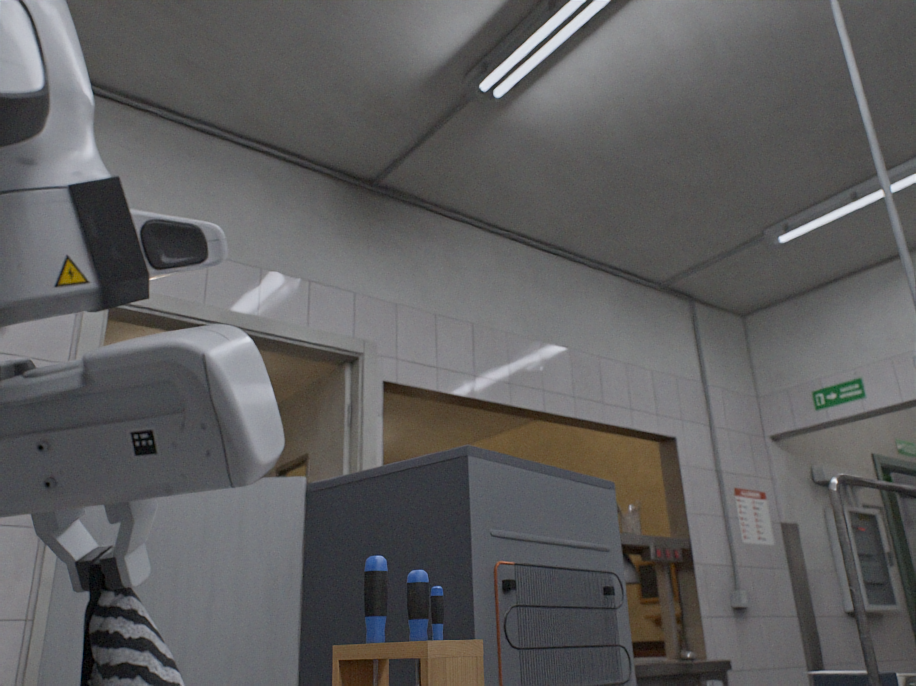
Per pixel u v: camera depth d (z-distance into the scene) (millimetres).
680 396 4273
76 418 364
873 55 2754
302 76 2765
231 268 2883
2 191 327
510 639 1379
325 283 3111
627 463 6054
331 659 1526
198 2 2438
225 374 343
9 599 2145
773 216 3781
